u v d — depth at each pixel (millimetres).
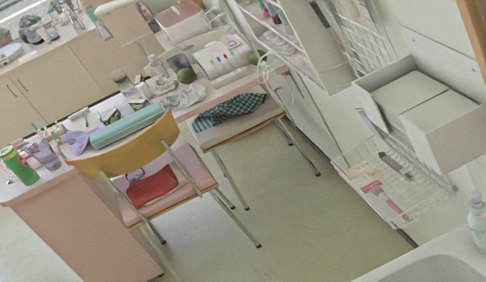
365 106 1236
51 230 2619
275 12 1806
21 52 4605
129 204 2484
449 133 1019
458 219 1669
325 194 2946
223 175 3395
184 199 2598
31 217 2565
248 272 2716
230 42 2655
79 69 4554
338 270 2528
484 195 1344
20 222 3815
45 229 2609
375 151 2068
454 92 1121
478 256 1318
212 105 2517
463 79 1080
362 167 1782
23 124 4635
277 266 2679
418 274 1392
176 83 2737
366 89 1237
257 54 2485
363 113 1683
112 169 2416
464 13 894
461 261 1336
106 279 2811
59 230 2629
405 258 1392
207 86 2622
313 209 2892
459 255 1341
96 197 2602
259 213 3017
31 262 3412
